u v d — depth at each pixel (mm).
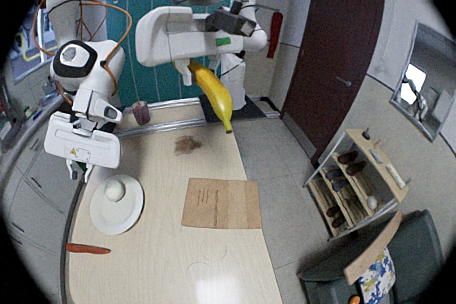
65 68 107
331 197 1080
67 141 152
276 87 2252
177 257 236
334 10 776
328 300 286
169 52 145
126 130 481
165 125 532
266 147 1655
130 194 322
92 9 731
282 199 1158
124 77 1353
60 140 139
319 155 1389
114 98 1513
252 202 365
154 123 583
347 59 875
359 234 765
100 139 208
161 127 524
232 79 570
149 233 262
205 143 525
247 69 2173
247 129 1881
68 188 636
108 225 233
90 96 169
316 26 1099
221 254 258
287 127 2047
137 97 1596
